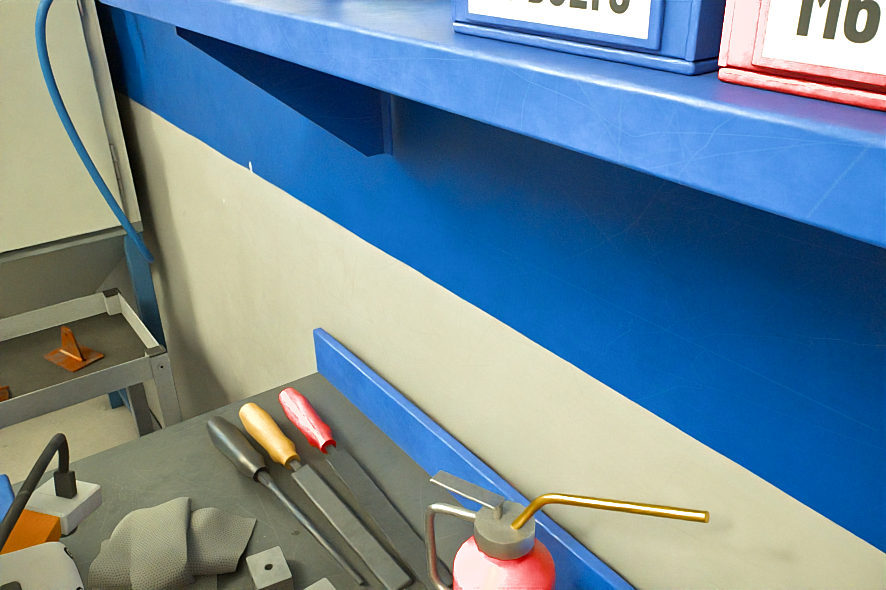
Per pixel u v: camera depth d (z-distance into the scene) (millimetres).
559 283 572
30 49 1287
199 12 426
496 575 544
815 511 442
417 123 668
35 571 424
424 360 781
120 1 547
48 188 1380
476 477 710
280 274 1052
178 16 456
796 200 165
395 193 733
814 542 449
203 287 1398
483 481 702
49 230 1407
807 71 171
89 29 1340
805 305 410
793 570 468
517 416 669
